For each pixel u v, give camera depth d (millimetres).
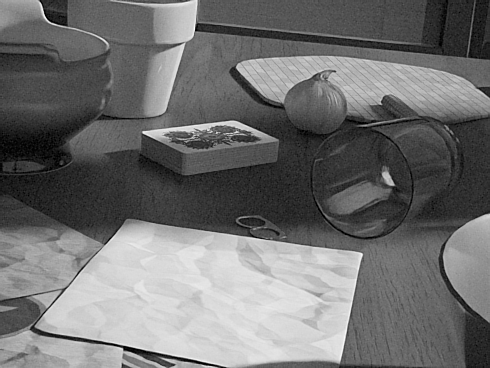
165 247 719
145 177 843
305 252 734
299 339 616
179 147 862
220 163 873
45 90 785
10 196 776
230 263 706
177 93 1070
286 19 3396
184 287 661
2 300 616
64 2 5408
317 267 712
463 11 1674
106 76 829
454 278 533
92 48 872
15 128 790
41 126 795
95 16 938
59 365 554
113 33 937
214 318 622
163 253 709
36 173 827
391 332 640
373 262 732
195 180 847
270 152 900
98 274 658
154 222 761
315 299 667
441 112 1075
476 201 862
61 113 796
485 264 574
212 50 1250
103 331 586
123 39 938
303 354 599
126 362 566
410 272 723
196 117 1002
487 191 887
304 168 897
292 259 721
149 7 933
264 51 1269
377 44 1690
